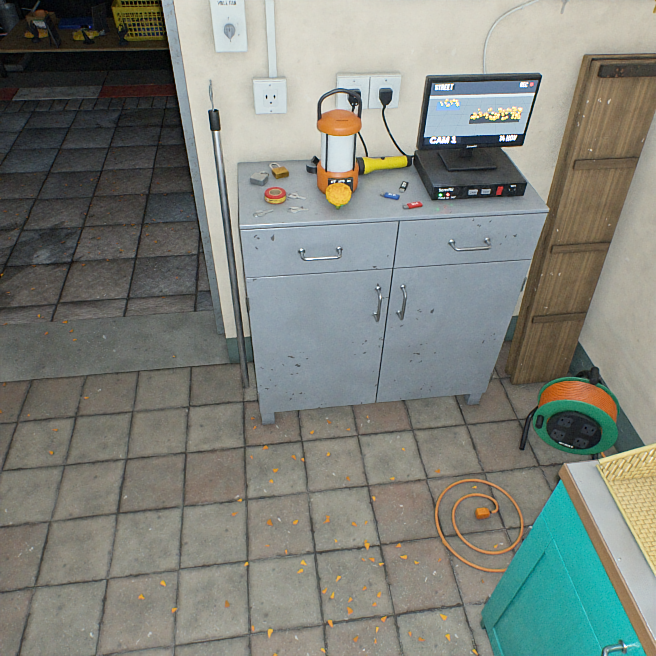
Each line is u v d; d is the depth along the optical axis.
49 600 1.531
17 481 1.790
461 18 1.410
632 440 1.843
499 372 2.186
